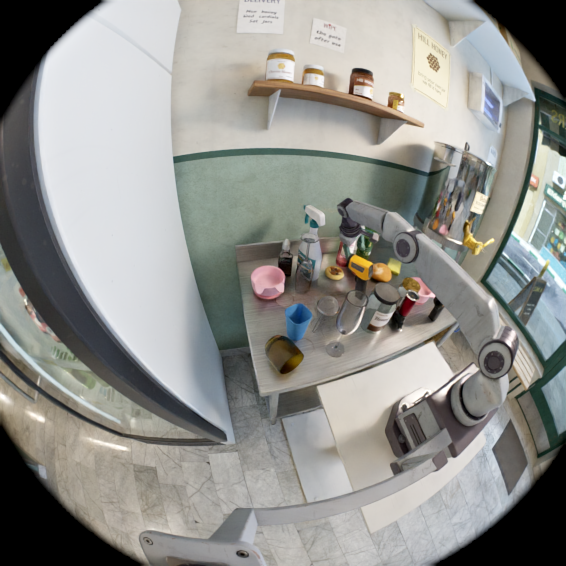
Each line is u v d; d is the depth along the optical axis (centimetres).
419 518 33.8
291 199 76.5
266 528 43.4
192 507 46.8
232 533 5.0
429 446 20.7
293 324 52.3
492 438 60.3
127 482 43.9
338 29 33.9
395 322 65.7
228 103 48.3
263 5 23.9
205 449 79.6
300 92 41.2
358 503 11.2
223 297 98.1
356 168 74.2
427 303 73.5
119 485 39.0
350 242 64.9
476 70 37.9
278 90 39.8
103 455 50.6
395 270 86.0
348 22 31.4
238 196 70.1
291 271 84.0
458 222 61.9
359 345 58.5
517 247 404.9
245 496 59.9
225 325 111.5
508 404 76.9
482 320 23.3
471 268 143.5
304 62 43.3
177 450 74.6
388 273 79.6
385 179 80.3
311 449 85.4
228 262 86.5
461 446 18.3
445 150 54.4
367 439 38.8
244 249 83.2
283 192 73.9
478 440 28.4
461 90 50.3
